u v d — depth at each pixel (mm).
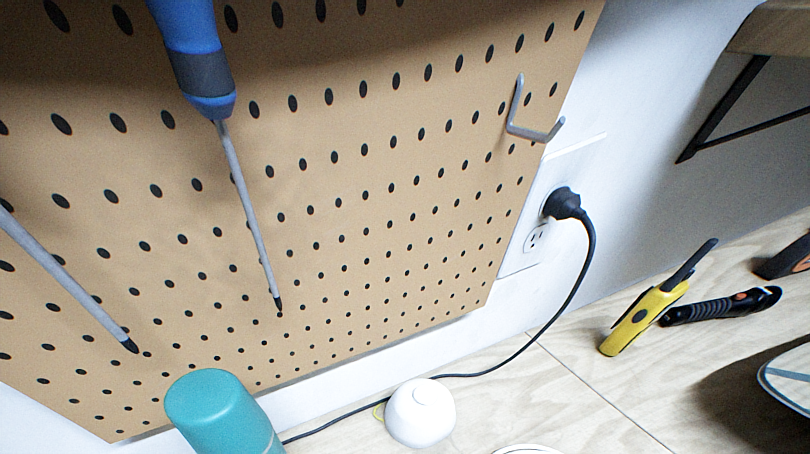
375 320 368
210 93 158
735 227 673
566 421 487
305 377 421
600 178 399
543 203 376
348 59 202
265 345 324
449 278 371
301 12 184
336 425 489
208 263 244
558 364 547
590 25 257
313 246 269
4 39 159
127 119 182
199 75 154
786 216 726
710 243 411
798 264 609
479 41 228
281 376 368
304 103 205
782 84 438
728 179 534
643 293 482
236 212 228
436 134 252
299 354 354
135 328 257
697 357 546
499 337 576
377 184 257
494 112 262
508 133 271
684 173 470
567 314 612
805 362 461
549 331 590
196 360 302
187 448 425
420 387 444
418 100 232
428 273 350
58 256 209
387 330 390
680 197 508
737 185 559
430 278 357
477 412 498
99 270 221
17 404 290
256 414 272
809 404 399
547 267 481
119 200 201
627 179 423
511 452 452
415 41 212
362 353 436
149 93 179
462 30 220
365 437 477
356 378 474
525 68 253
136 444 380
